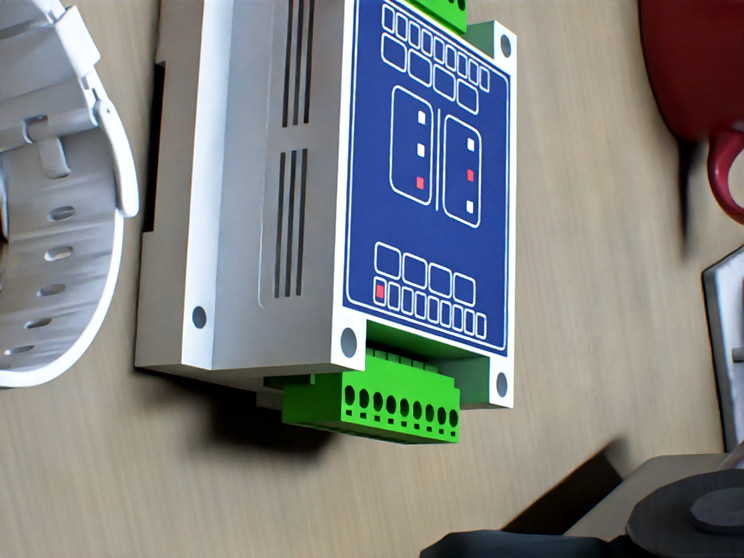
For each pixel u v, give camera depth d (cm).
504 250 32.3
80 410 26.2
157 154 28.6
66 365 21.8
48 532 25.2
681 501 11.0
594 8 48.4
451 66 30.9
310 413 27.8
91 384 26.5
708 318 55.4
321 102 27.4
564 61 45.8
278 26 28.4
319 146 27.2
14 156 24.6
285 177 27.5
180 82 28.2
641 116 51.2
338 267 26.6
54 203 24.3
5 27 22.7
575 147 46.0
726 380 55.5
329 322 26.3
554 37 45.4
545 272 43.3
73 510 25.8
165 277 27.5
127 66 28.0
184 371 28.0
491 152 32.2
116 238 23.6
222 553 29.4
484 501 39.0
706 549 10.2
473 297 30.9
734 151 53.2
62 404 25.8
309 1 28.0
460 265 30.5
